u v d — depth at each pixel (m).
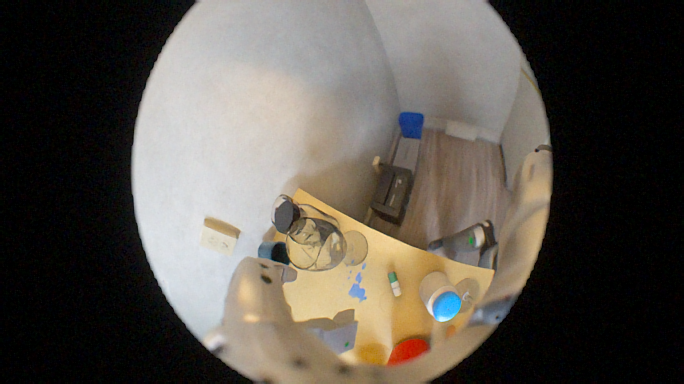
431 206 0.915
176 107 0.089
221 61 0.154
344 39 0.460
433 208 0.897
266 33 0.215
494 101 0.449
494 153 0.666
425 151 1.173
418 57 0.716
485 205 0.598
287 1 0.194
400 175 0.796
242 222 0.297
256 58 0.230
